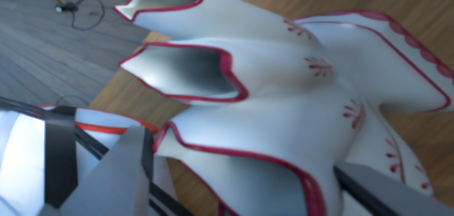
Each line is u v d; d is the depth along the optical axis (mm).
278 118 64
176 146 78
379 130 72
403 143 76
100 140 110
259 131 59
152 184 85
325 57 81
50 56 1314
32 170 117
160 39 280
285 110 67
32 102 1227
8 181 117
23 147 130
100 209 50
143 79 86
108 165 67
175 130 69
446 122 131
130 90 275
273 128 60
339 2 186
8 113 173
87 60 1098
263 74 57
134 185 56
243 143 56
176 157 77
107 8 1178
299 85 68
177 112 228
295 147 54
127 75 287
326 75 73
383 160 65
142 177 62
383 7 168
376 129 72
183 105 228
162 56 93
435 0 154
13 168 121
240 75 52
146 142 78
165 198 81
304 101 69
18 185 114
